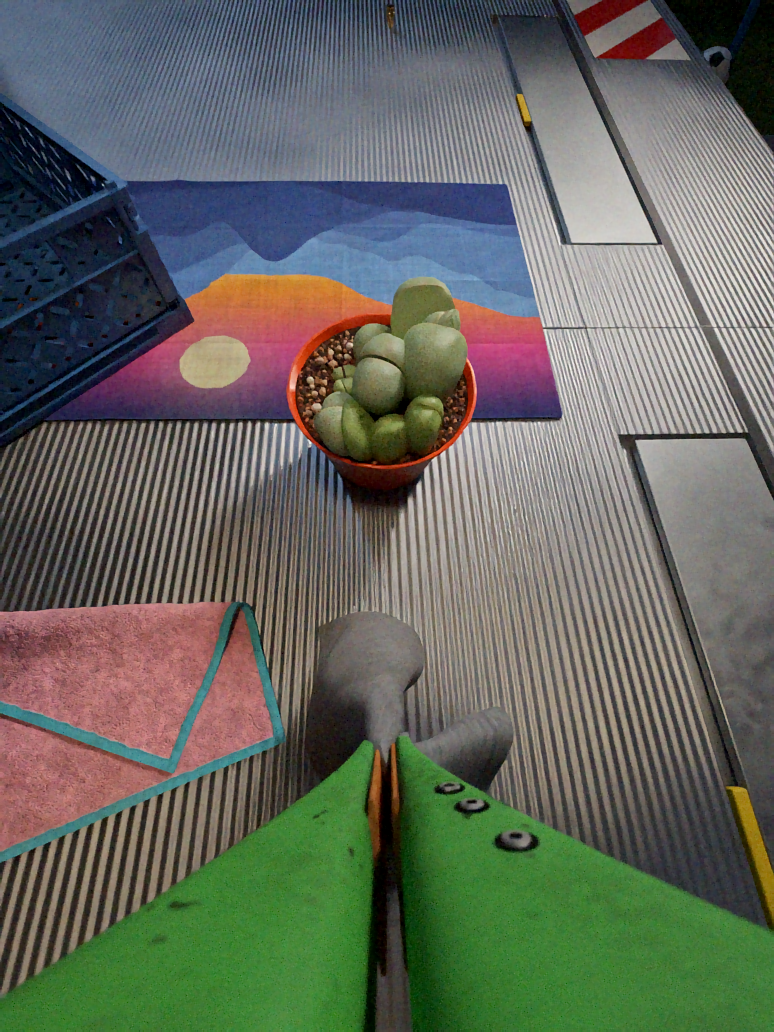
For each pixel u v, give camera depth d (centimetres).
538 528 35.2
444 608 32.3
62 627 29.6
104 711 28.3
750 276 48.8
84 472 36.3
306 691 29.7
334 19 73.9
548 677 30.5
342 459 27.7
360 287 46.0
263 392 39.9
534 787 27.7
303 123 59.9
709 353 43.8
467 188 54.0
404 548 34.2
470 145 58.6
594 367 42.6
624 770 28.2
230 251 48.0
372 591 32.7
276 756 28.0
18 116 36.6
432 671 30.4
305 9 75.3
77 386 38.6
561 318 45.3
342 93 63.6
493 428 39.3
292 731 28.7
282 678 30.0
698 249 50.6
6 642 29.3
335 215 51.0
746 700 30.3
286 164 55.7
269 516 35.1
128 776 27.0
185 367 40.9
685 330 45.0
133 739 27.7
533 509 35.9
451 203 52.6
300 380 30.4
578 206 53.7
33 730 28.1
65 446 37.3
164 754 27.4
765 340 44.7
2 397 34.7
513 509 35.9
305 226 50.1
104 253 46.0
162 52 67.4
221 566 33.2
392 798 5.8
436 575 33.4
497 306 45.4
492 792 27.5
